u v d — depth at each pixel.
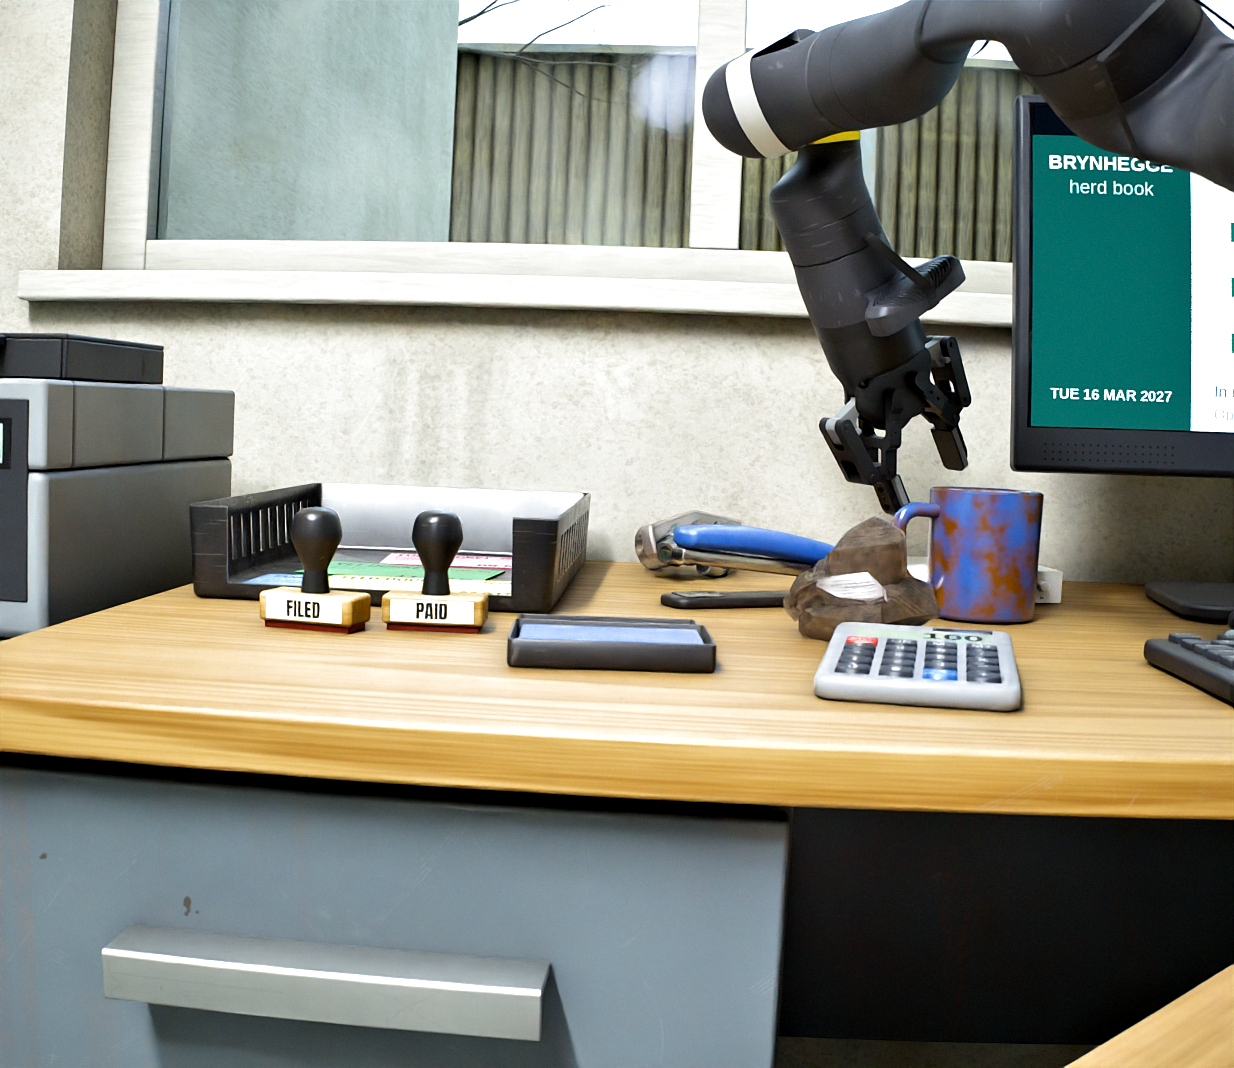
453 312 1.313
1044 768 0.573
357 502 1.269
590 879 0.611
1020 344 1.087
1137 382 1.073
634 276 1.399
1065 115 0.677
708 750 0.581
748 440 1.305
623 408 1.310
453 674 0.704
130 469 1.006
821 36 0.842
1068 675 0.764
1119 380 1.075
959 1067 1.339
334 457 1.330
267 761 0.593
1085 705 0.679
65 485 0.898
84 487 0.927
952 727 0.620
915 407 1.046
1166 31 0.627
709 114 0.929
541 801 0.620
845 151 0.946
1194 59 0.636
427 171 5.603
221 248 1.422
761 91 0.885
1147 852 1.233
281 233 3.827
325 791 0.618
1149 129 0.636
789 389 1.299
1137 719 0.647
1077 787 0.573
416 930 0.618
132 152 1.420
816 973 1.261
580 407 1.312
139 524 1.024
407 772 0.590
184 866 0.623
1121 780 0.572
